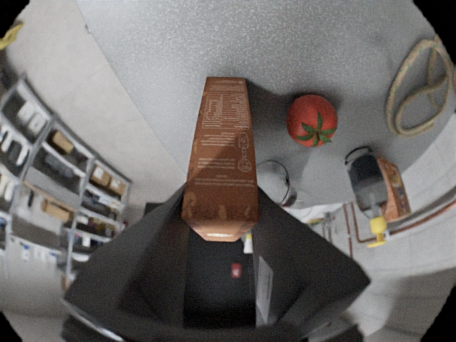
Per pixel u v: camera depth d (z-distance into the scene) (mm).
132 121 1306
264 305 55
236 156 85
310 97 120
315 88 127
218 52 107
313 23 70
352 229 536
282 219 56
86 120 1215
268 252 58
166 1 62
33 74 482
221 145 89
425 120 89
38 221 951
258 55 107
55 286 882
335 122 118
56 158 1120
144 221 54
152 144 1630
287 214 59
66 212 1205
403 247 210
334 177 292
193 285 2878
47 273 846
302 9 62
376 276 299
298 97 141
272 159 248
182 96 150
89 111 1118
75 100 960
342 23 59
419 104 78
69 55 558
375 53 67
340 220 656
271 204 68
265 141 210
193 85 138
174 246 62
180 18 78
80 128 1306
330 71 105
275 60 109
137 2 57
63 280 995
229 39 96
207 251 3213
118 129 1390
